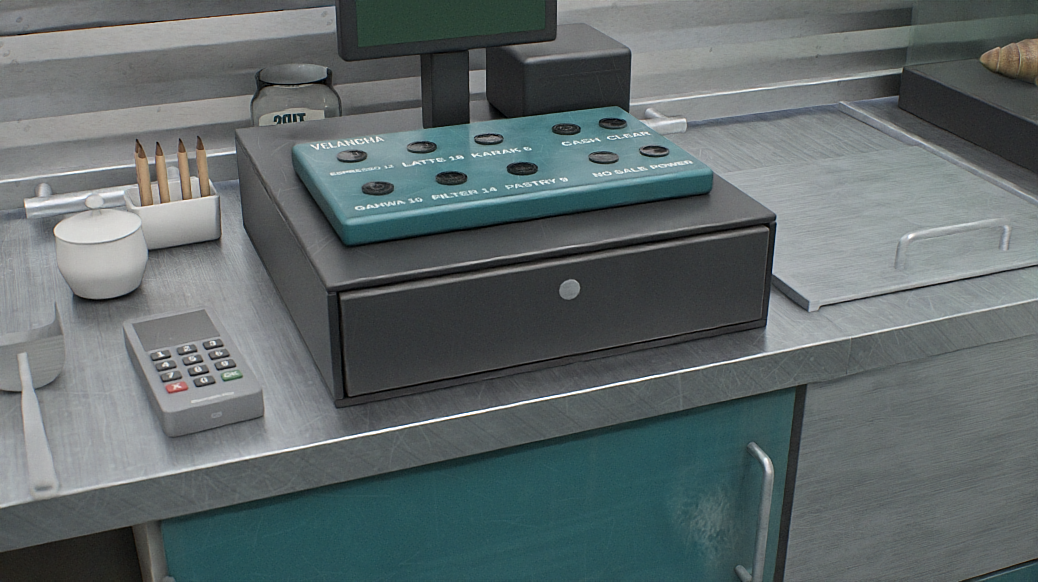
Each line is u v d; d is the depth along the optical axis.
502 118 1.341
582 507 1.123
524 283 1.034
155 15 1.387
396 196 1.072
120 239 1.174
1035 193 1.456
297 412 1.019
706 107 1.661
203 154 1.288
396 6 1.196
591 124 1.245
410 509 1.055
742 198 1.140
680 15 1.612
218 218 1.316
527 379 1.068
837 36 1.720
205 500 0.962
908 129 1.659
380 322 1.000
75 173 1.394
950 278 1.238
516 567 1.124
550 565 1.138
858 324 1.160
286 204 1.123
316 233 1.065
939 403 1.239
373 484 1.031
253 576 1.025
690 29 1.626
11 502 0.905
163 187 1.284
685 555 1.195
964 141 1.618
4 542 0.914
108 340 1.127
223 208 1.405
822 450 1.205
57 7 1.342
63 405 1.026
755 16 1.653
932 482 1.283
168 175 1.413
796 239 1.316
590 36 1.333
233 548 1.007
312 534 1.029
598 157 1.152
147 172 1.272
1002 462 1.312
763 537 1.171
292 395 1.043
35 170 1.394
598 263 1.053
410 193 1.078
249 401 1.001
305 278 1.055
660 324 1.103
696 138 1.622
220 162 1.450
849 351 1.146
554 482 1.100
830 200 1.414
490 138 1.198
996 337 1.209
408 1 1.198
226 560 1.009
